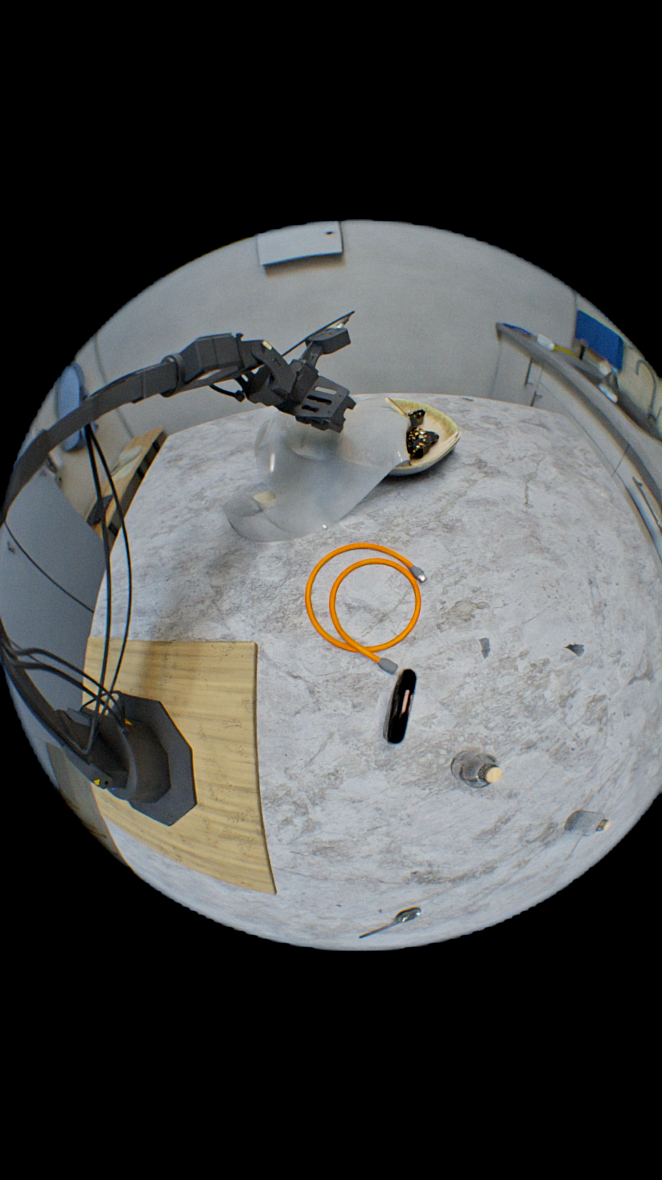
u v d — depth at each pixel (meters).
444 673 0.351
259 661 0.370
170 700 0.332
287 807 0.282
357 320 1.038
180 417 1.429
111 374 0.879
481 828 0.250
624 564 0.401
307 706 0.342
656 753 0.215
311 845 0.255
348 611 0.396
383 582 0.412
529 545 0.427
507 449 0.537
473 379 1.349
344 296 0.890
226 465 0.554
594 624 0.358
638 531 0.435
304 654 0.372
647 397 0.494
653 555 0.493
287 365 0.260
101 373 0.807
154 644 0.370
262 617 0.398
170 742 0.297
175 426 1.480
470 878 0.206
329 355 1.238
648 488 0.464
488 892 0.180
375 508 0.471
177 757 0.287
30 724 0.250
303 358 0.286
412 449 0.470
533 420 0.604
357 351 1.224
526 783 0.271
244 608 0.405
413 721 0.328
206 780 0.283
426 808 0.274
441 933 0.122
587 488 0.489
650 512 0.479
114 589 0.437
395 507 0.470
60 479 0.726
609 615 0.361
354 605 0.399
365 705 0.340
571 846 0.188
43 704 0.114
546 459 0.527
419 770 0.299
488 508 0.463
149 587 0.432
